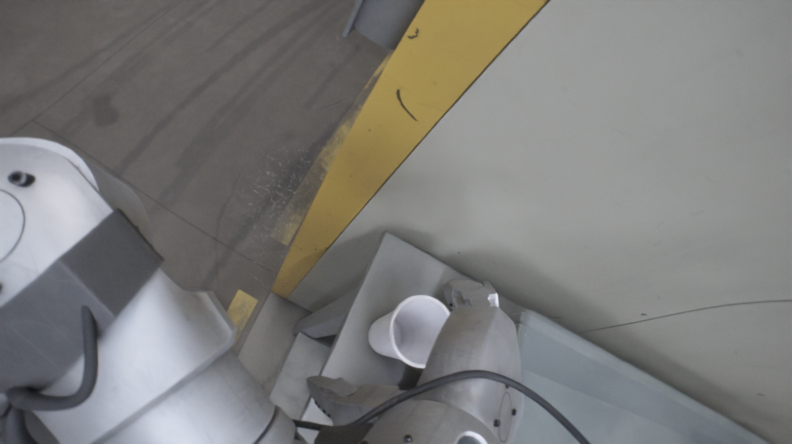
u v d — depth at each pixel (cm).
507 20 20.1
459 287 25.8
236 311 113.2
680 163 22.3
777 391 46.3
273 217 129.4
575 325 53.4
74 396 6.7
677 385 61.2
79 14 121.9
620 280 38.3
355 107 160.5
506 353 16.8
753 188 20.8
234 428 9.2
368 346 41.1
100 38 122.3
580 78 21.2
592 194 29.5
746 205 22.1
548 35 19.7
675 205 25.7
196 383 9.1
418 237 48.3
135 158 114.7
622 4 15.8
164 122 123.8
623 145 23.9
